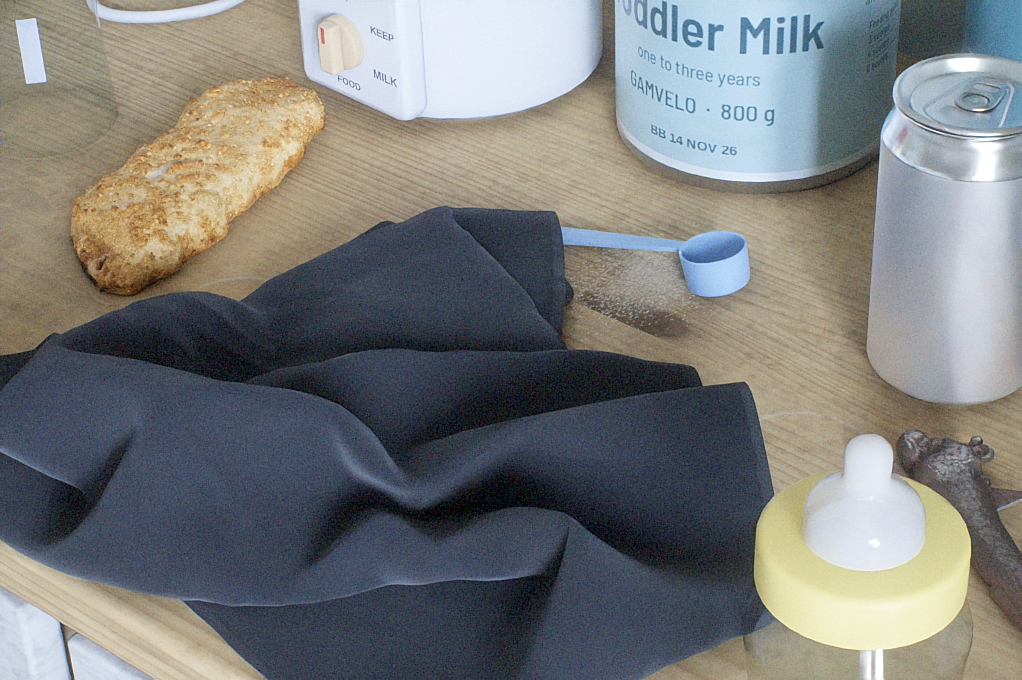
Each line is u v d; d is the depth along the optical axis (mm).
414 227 965
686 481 840
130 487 811
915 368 886
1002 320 868
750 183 1023
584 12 1086
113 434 830
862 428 889
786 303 959
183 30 1173
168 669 811
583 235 995
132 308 887
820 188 1031
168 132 1054
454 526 832
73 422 834
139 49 1158
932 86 860
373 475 825
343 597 815
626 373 896
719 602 782
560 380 891
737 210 1018
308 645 796
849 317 949
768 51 984
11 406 834
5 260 1005
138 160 1031
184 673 804
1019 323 874
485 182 1044
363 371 886
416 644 795
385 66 1059
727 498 842
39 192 1050
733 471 844
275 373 886
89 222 998
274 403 819
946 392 886
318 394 880
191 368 897
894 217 860
